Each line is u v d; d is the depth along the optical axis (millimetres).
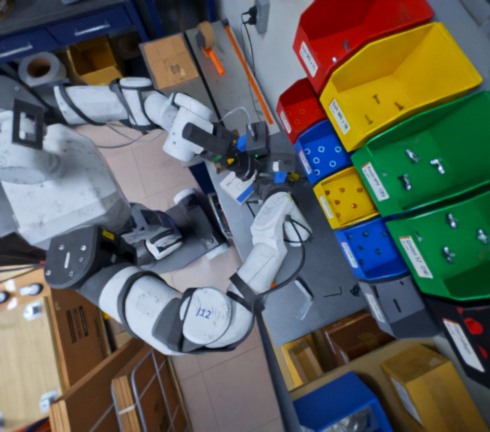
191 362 1592
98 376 1071
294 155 520
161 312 326
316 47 495
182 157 439
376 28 480
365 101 467
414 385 562
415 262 377
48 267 376
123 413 1071
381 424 588
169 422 1307
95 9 1201
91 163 480
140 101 544
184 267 1733
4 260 453
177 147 428
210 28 1101
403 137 446
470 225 413
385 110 463
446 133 423
